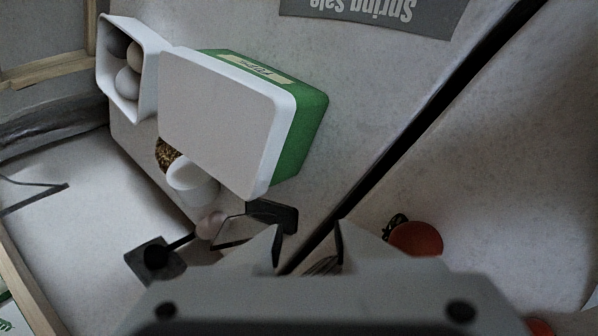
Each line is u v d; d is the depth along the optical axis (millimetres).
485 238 250
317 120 302
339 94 279
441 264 68
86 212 695
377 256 86
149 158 656
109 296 619
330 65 263
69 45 624
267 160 286
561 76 139
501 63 154
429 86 209
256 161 288
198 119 310
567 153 154
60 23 544
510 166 194
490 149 201
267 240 121
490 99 175
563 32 133
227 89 256
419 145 252
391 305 53
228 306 65
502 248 240
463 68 203
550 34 135
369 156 299
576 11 129
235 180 328
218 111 282
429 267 68
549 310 223
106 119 764
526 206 200
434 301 51
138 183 788
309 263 474
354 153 310
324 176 359
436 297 51
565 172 160
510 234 226
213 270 92
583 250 175
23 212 640
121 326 68
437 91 220
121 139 703
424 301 51
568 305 203
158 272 649
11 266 323
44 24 517
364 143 294
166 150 529
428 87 210
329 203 378
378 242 97
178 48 279
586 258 175
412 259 72
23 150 651
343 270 113
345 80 264
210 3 298
